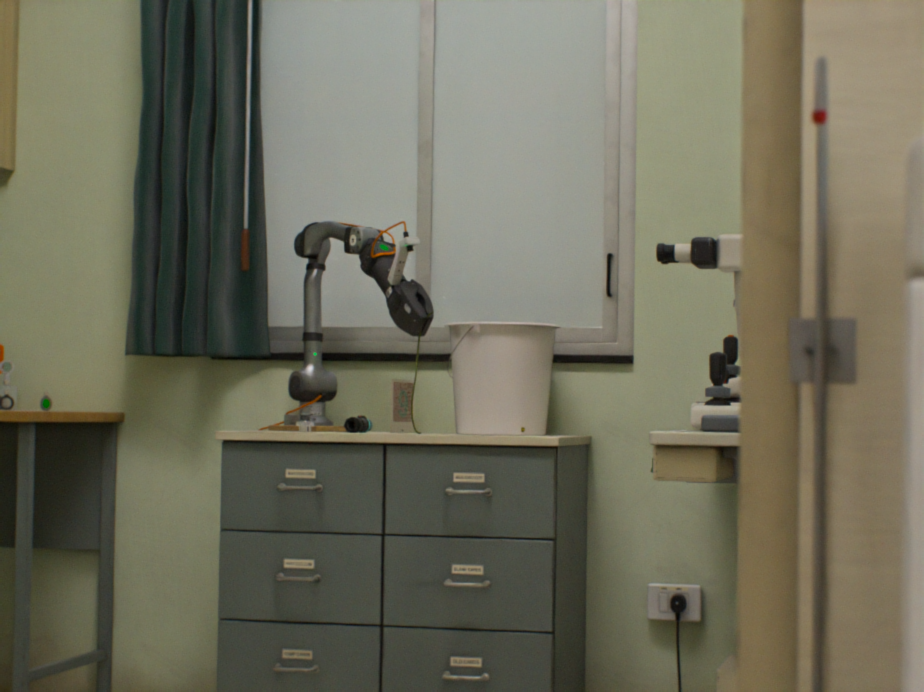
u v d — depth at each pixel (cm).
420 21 486.3
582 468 459.5
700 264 378.2
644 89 468.4
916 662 137.5
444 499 430.2
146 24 482.3
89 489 493.3
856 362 175.6
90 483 493.3
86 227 500.6
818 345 172.1
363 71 493.5
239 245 485.2
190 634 489.3
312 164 495.6
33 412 443.8
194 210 476.7
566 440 433.1
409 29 491.2
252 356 485.2
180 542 490.9
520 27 481.2
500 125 481.4
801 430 176.5
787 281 181.3
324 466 437.0
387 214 490.5
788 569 180.2
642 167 467.7
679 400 463.3
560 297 476.0
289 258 496.0
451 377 455.5
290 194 496.7
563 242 476.4
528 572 425.1
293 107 497.5
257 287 485.2
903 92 175.7
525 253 478.5
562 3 479.0
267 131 498.8
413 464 432.2
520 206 479.3
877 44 176.4
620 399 466.6
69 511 494.3
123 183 498.7
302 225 495.6
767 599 180.5
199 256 477.6
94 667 494.9
